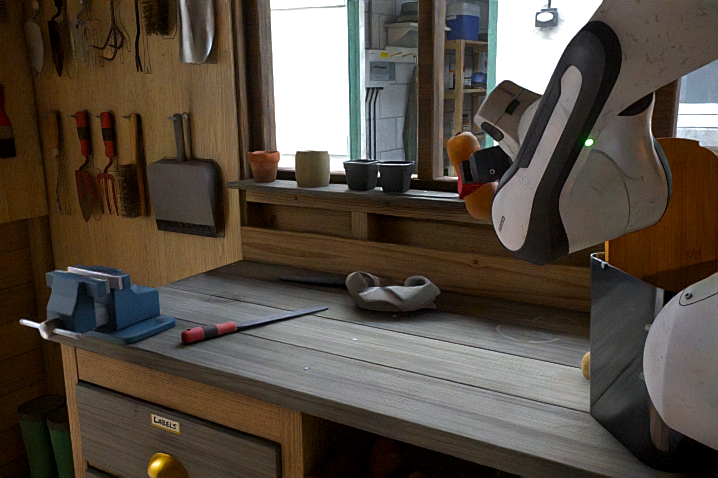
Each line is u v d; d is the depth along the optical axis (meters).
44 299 2.324
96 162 2.095
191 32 1.723
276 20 3.720
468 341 1.230
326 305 1.444
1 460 2.310
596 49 0.549
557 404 0.986
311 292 1.537
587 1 2.993
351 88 3.707
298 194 1.724
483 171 0.872
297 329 1.305
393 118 4.824
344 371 1.110
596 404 0.929
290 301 1.475
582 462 0.836
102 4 1.946
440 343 1.223
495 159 0.867
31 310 2.342
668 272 0.884
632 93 0.560
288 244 1.750
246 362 1.153
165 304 1.470
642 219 0.695
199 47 1.727
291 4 3.651
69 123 2.126
